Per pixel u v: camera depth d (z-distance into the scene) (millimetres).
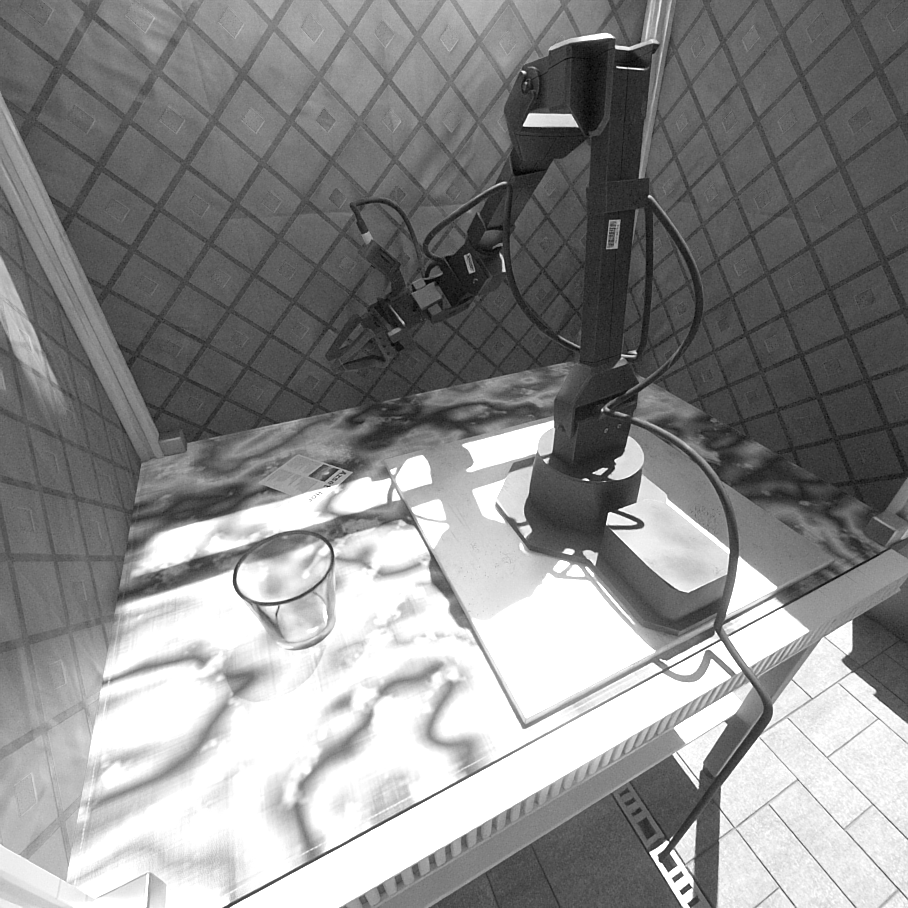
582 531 537
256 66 535
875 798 943
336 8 538
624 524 484
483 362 882
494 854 693
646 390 867
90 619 422
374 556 533
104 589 463
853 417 593
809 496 619
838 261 565
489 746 369
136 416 646
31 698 318
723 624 460
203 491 628
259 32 521
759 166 620
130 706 395
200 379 684
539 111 409
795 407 657
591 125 381
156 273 595
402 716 388
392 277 623
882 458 575
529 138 431
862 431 588
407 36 579
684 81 685
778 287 637
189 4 488
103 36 475
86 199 532
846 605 481
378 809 335
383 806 337
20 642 322
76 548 432
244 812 334
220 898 297
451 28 594
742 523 562
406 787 347
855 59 504
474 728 380
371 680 414
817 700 1105
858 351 570
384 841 323
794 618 469
